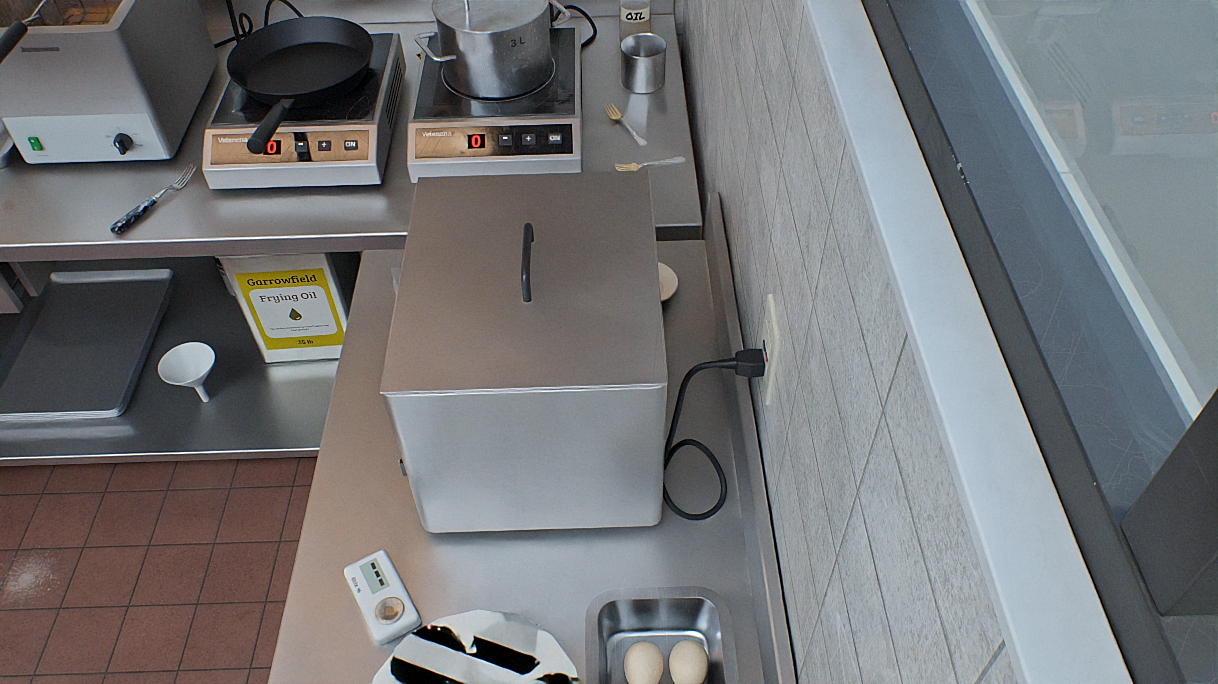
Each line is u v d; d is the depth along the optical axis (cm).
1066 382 47.4
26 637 204.1
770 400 109.5
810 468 88.9
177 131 173.3
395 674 106.3
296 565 118.1
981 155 59.7
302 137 163.9
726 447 128.8
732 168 136.0
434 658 107.4
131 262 250.2
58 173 171.9
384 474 126.9
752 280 120.6
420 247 113.2
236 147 163.6
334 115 165.8
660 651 106.6
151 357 227.7
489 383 99.0
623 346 102.1
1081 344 49.0
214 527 221.4
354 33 178.4
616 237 113.8
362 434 131.4
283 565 214.5
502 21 160.6
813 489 87.9
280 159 163.1
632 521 117.9
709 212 147.5
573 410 101.1
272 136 151.6
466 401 99.5
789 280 96.3
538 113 165.0
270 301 210.0
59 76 158.3
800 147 89.0
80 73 158.0
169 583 212.0
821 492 84.5
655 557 117.9
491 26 159.6
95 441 211.3
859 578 72.3
